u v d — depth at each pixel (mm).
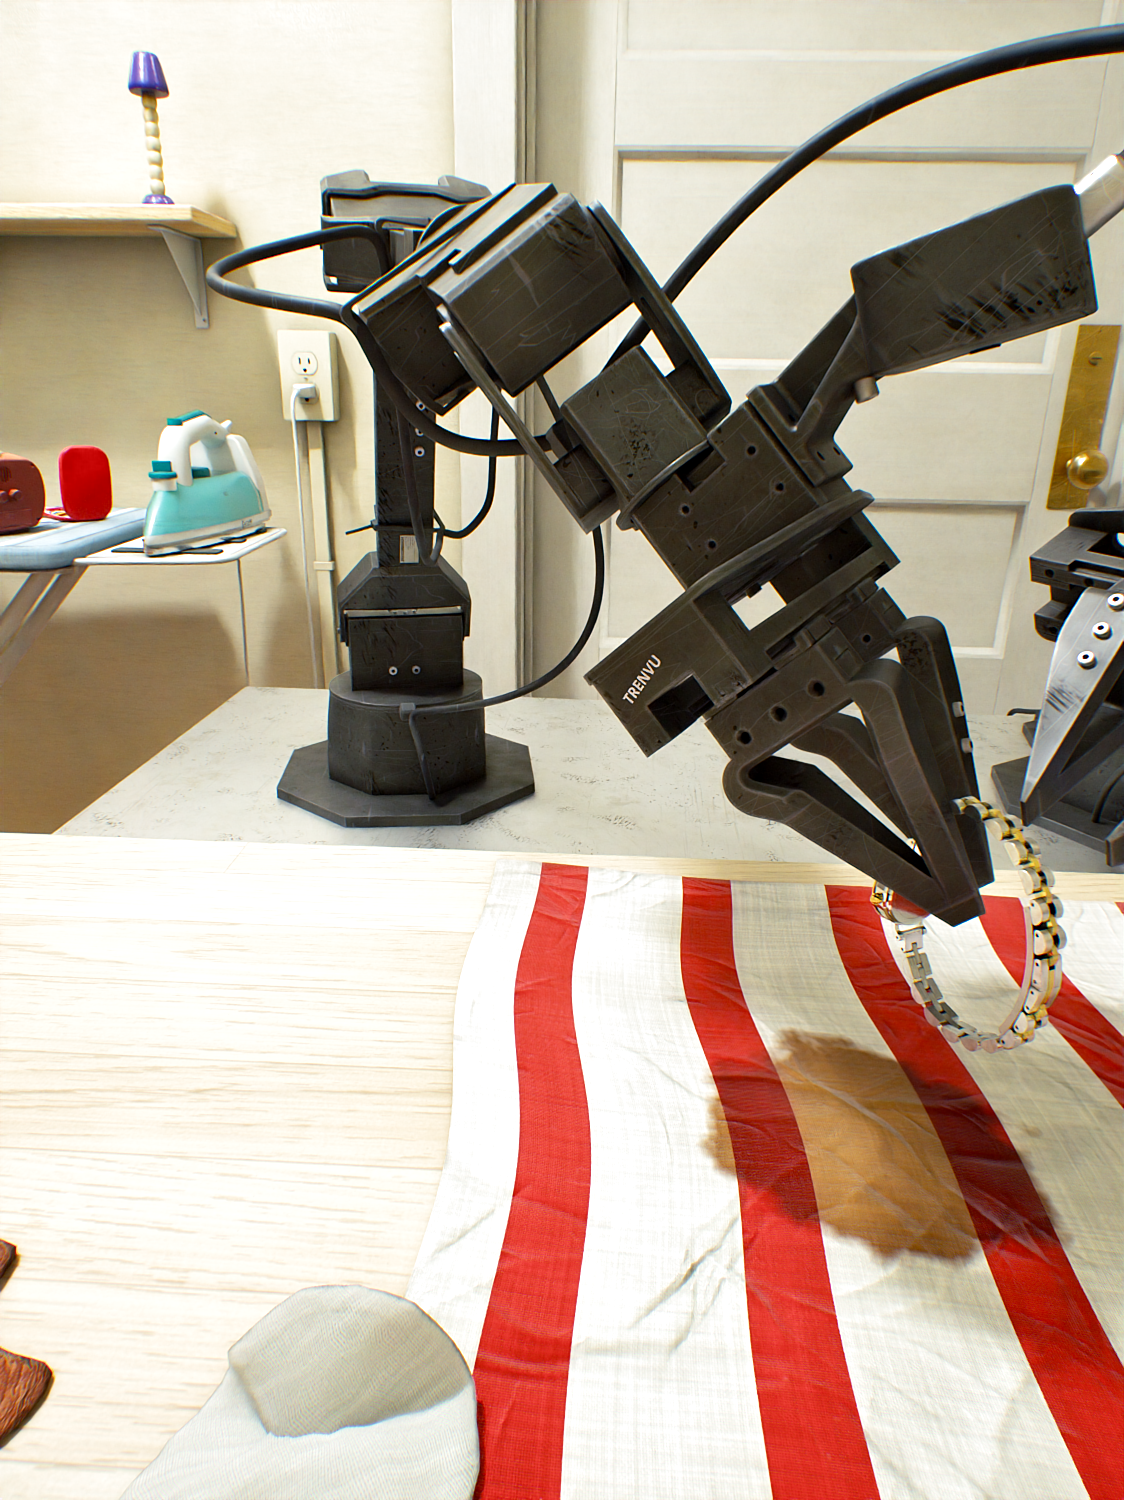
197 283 1345
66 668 1556
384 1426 199
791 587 338
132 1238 252
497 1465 199
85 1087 305
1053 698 298
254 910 408
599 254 273
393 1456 193
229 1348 224
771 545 227
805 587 336
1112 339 1389
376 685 779
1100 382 1409
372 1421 203
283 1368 200
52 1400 212
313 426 1396
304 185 1305
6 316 1380
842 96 1309
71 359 1396
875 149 1329
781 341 1426
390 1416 204
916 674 283
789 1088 308
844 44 1299
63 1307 233
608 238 272
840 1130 291
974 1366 222
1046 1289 241
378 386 639
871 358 230
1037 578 353
